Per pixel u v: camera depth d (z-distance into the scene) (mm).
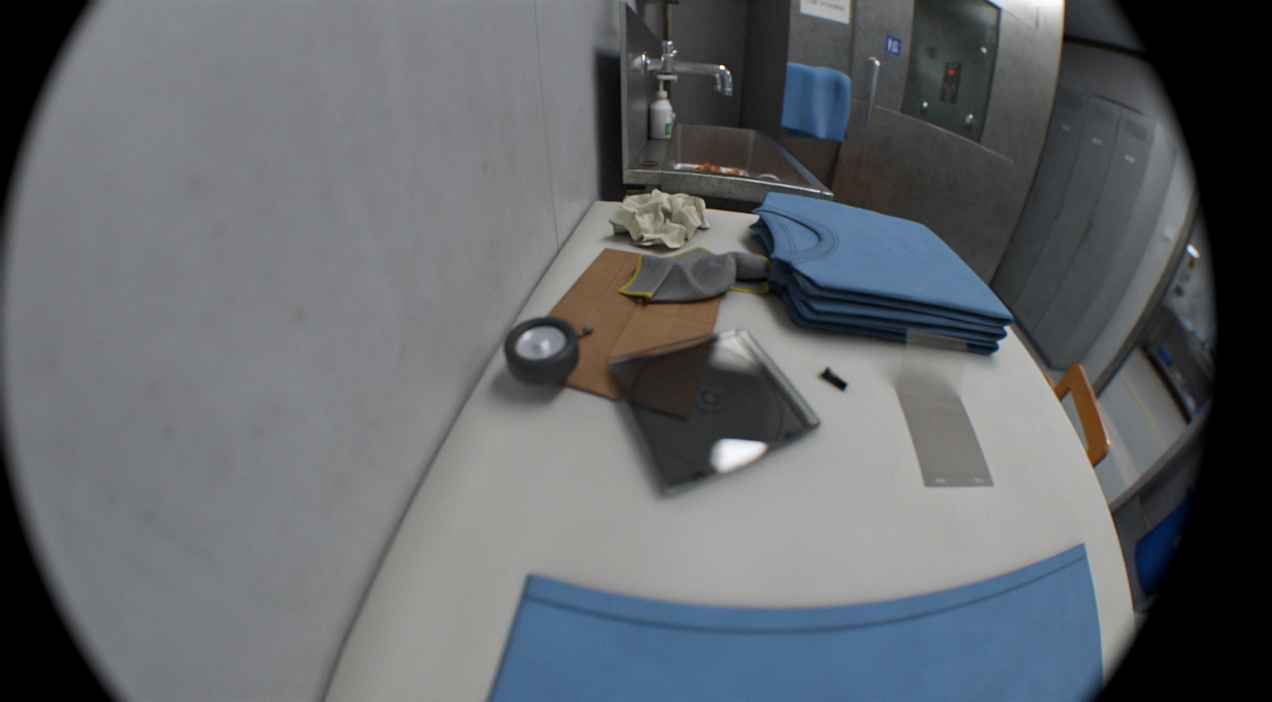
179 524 59
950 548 149
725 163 1236
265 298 110
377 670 122
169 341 65
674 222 506
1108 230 552
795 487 215
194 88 51
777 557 179
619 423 268
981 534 146
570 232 539
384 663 126
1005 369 266
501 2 226
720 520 204
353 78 126
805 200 481
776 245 380
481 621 157
